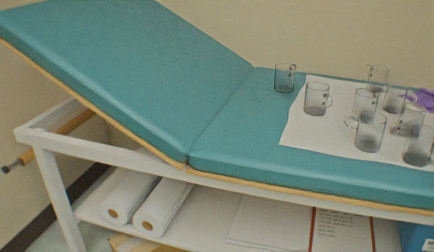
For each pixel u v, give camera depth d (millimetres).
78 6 945
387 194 679
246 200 1233
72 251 1159
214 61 1141
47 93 1273
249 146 781
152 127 758
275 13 1235
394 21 1138
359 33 1190
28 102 1183
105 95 751
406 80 1222
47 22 811
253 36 1297
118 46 904
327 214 1183
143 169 852
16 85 1116
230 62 1201
